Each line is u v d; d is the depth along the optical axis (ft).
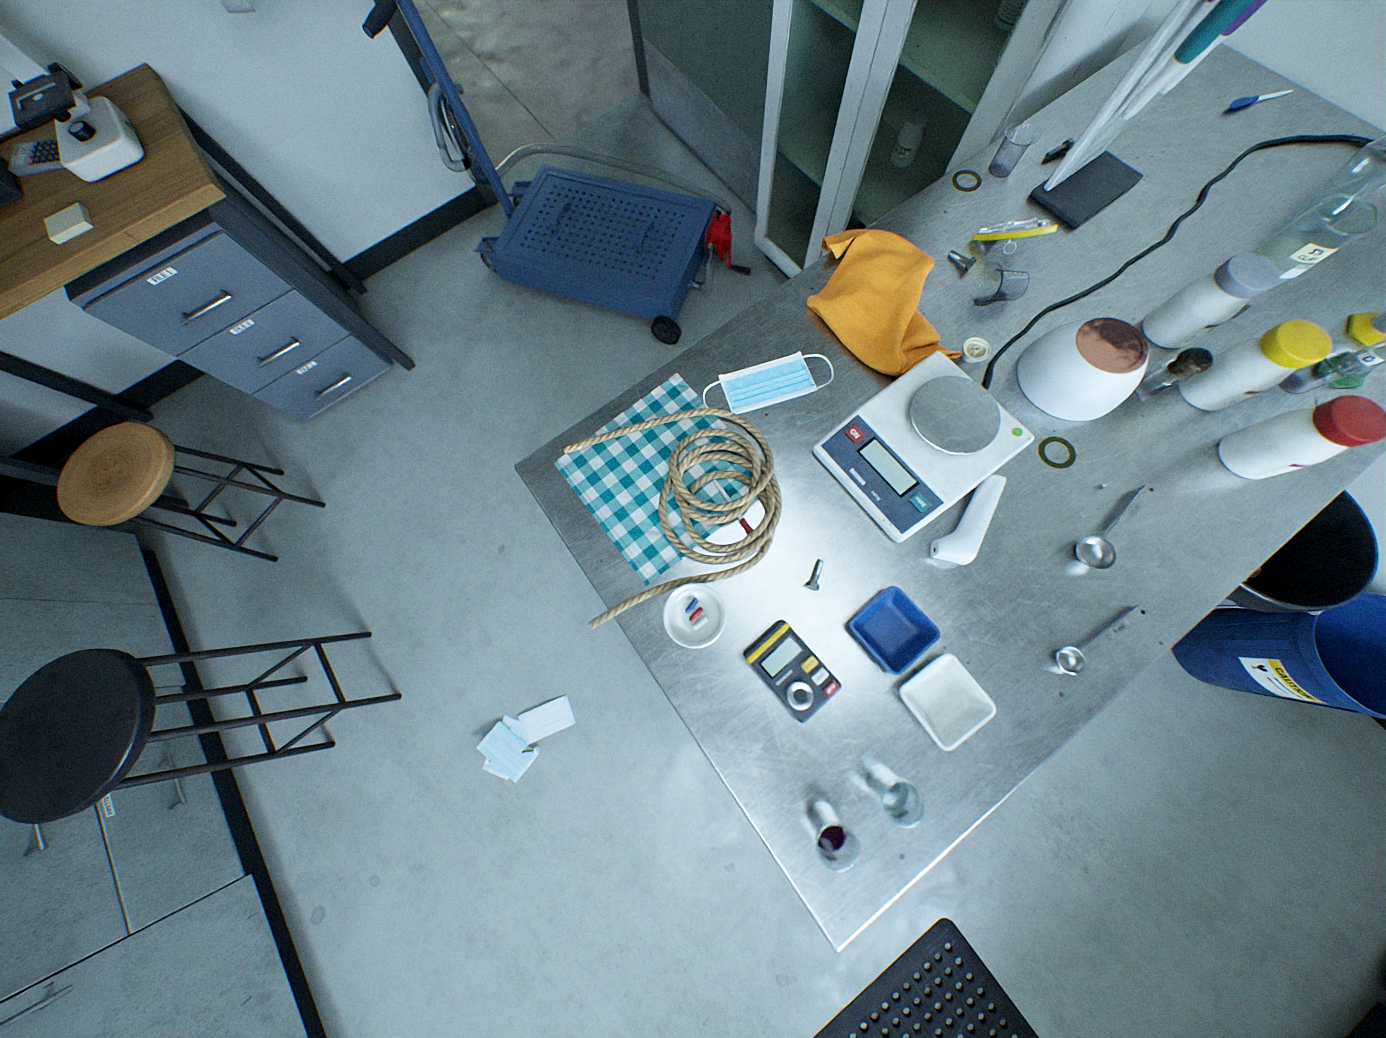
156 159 3.469
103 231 3.284
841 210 4.091
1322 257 1.877
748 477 1.939
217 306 3.954
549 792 4.282
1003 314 2.127
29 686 2.706
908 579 1.815
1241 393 1.791
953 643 1.737
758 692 1.733
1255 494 1.821
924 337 2.040
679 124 6.299
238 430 5.652
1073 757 4.088
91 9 3.509
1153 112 2.414
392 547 5.081
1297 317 2.027
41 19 3.421
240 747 4.579
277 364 4.748
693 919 3.931
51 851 3.077
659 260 5.241
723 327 2.207
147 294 3.710
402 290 6.114
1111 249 2.190
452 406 5.549
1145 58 1.735
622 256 5.293
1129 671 1.671
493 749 4.329
